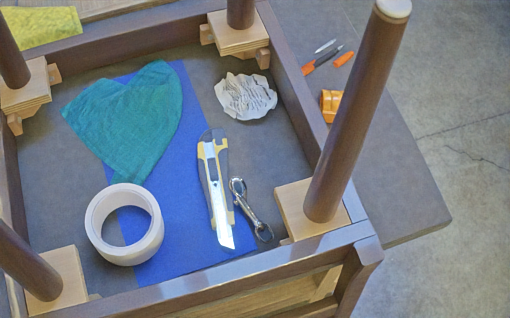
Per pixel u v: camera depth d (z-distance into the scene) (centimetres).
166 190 74.9
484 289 127.6
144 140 77.6
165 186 75.1
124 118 78.1
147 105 77.2
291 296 111.3
